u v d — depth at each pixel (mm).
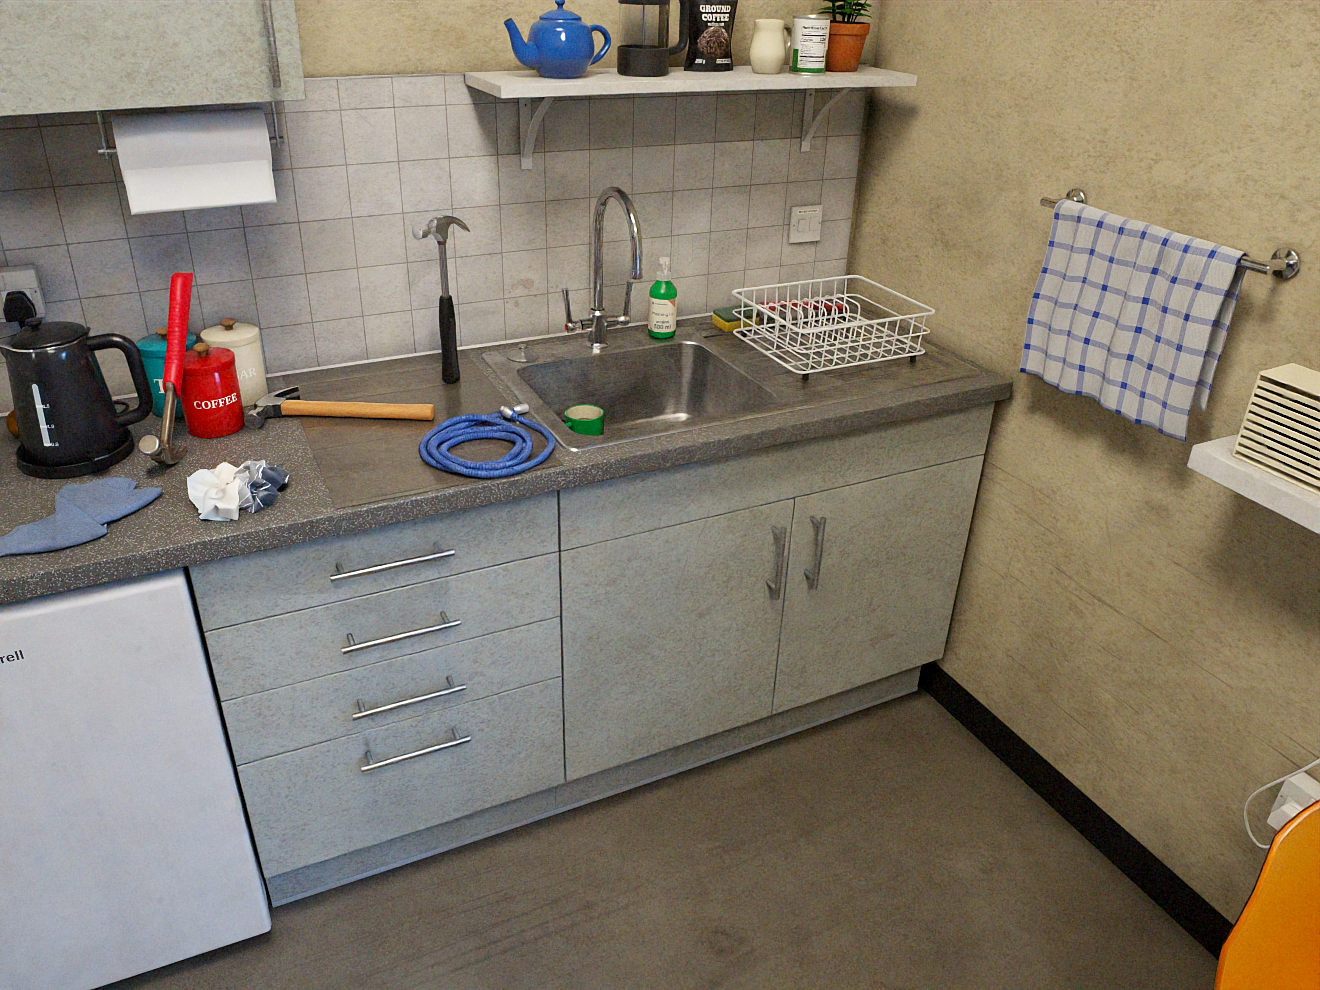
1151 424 1718
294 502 1547
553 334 2227
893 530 2162
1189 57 1598
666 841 2118
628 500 1803
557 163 2057
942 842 2133
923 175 2221
